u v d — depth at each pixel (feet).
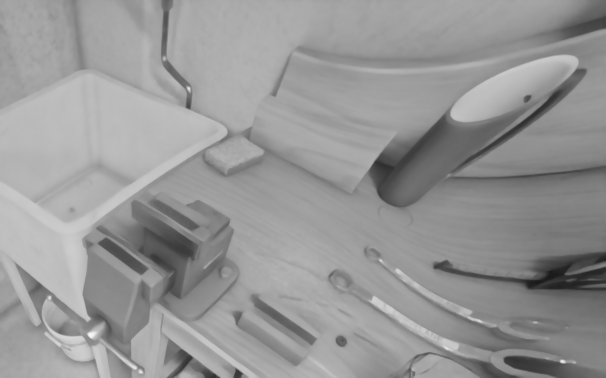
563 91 1.815
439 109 1.989
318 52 2.142
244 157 2.000
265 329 1.485
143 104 2.886
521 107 1.716
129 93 2.888
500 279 1.741
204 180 2.025
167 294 1.602
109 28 2.972
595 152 1.955
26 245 2.754
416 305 1.677
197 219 1.264
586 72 1.799
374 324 1.615
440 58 1.971
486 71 1.916
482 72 1.919
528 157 1.986
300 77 2.191
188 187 1.994
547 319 1.599
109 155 3.704
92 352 4.619
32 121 2.936
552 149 1.965
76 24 3.191
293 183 2.051
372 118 2.098
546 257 1.781
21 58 2.968
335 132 1.846
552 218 1.881
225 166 1.987
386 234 1.898
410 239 1.886
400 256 1.825
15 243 2.921
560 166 1.985
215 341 1.592
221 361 1.991
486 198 1.987
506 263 1.783
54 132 3.209
